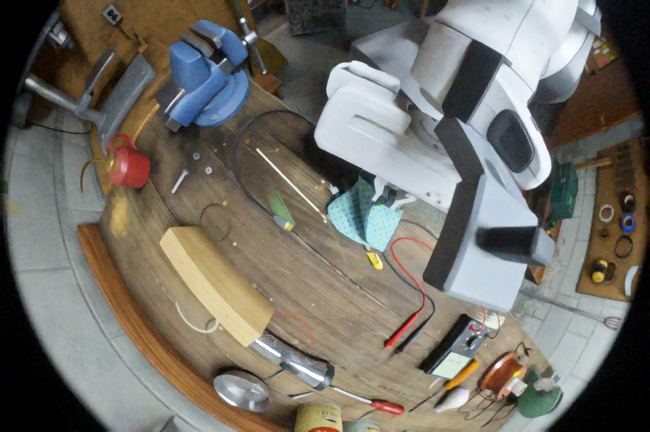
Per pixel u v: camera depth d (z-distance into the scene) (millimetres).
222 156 329
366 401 252
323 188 322
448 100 93
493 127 78
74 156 310
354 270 306
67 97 187
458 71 81
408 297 298
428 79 101
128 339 191
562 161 951
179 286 296
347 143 179
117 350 144
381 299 299
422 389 263
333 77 151
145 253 303
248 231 313
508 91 64
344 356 283
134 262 299
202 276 217
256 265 306
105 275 241
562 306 394
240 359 278
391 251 309
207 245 283
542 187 1075
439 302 295
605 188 361
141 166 297
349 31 1383
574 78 56
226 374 236
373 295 300
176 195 320
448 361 244
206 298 213
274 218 307
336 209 304
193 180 323
